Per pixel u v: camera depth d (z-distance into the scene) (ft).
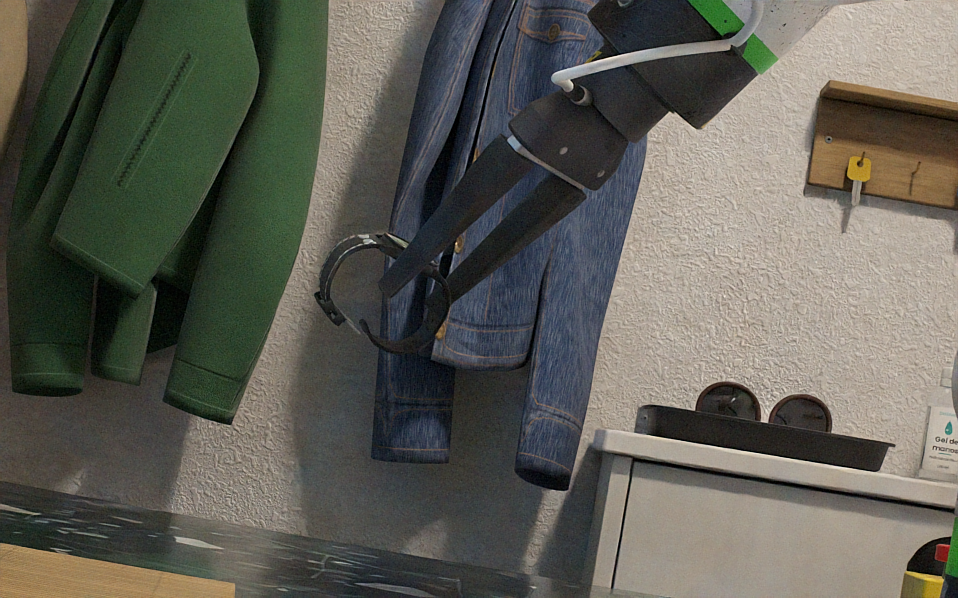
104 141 5.799
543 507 6.215
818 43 6.303
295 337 6.269
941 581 4.242
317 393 6.255
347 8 6.343
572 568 6.199
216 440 6.251
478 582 4.258
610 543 5.427
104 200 5.761
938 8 6.304
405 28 6.334
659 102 3.565
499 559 6.206
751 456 5.398
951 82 6.286
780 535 5.419
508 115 5.936
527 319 5.800
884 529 5.414
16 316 5.955
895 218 6.258
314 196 6.301
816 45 6.303
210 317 5.784
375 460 6.236
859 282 6.245
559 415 5.772
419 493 6.226
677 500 5.432
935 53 6.293
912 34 6.299
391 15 6.338
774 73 6.299
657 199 6.278
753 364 6.234
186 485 6.243
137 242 5.738
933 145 6.226
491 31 5.852
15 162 6.330
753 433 5.558
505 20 5.779
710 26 3.448
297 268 6.285
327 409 6.251
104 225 5.747
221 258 5.815
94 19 5.954
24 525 3.699
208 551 3.874
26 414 6.269
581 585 4.661
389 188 6.298
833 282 6.247
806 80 6.295
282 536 4.613
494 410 6.240
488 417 6.239
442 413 5.942
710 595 5.411
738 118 6.291
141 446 6.255
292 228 5.814
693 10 3.443
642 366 6.240
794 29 3.496
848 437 5.526
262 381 6.262
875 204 6.262
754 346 6.238
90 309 5.975
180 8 5.824
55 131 6.058
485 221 5.870
